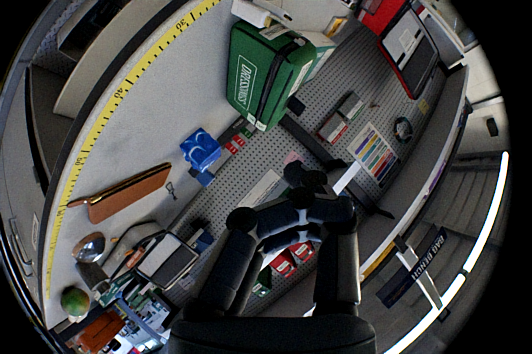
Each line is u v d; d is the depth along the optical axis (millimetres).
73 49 388
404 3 267
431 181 546
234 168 881
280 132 857
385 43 532
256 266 83
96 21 414
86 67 330
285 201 81
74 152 152
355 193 782
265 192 865
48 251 175
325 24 426
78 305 274
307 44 196
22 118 229
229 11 180
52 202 158
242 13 174
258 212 80
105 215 268
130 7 296
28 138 217
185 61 204
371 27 474
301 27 349
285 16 183
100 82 145
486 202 945
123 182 281
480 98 851
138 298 1107
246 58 225
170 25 142
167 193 524
